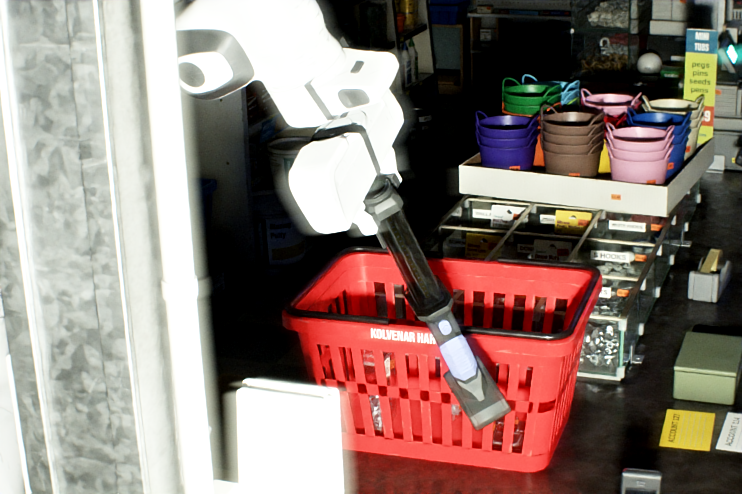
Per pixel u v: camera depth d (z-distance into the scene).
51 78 0.765
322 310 2.030
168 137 0.793
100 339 0.809
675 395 2.103
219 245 4.935
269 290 5.029
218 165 4.906
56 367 0.837
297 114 1.330
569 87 2.957
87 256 0.799
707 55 2.910
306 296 1.977
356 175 1.370
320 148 1.348
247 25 1.273
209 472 0.878
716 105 3.299
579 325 1.835
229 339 4.592
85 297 0.810
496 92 7.993
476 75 8.085
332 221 1.338
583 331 2.017
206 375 4.314
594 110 2.924
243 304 4.901
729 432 1.983
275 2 1.259
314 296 2.006
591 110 2.932
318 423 0.893
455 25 7.919
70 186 0.786
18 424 0.994
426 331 1.833
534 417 1.854
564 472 1.895
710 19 3.895
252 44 1.286
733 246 2.783
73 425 0.849
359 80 1.302
